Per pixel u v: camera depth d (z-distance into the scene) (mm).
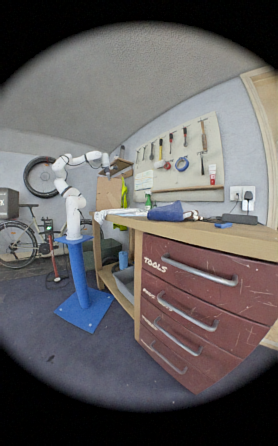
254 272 135
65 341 368
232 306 154
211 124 548
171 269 280
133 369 293
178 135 757
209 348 165
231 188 517
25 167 984
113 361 325
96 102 707
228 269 173
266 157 360
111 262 1232
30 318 409
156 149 949
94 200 2009
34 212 1251
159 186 942
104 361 316
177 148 778
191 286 232
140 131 1175
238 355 108
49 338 343
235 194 483
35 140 966
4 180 855
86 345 387
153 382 226
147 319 362
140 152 1131
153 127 1004
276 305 92
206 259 210
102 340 448
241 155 471
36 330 351
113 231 1731
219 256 189
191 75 430
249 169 450
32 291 660
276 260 103
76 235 647
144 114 918
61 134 1085
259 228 244
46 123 804
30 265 1035
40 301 595
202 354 174
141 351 405
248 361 214
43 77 308
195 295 222
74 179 1678
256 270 132
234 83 361
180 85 535
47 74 300
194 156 680
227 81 388
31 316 428
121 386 198
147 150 1044
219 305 175
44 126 839
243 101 370
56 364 217
